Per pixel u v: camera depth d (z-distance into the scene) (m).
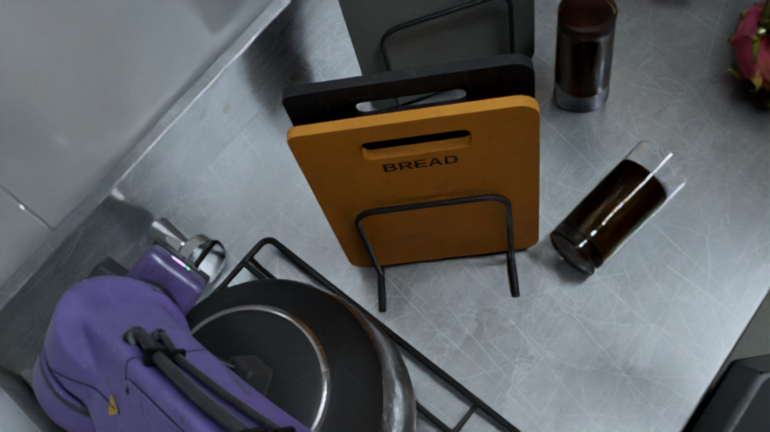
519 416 0.764
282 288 0.733
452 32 0.849
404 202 0.725
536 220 0.772
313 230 0.892
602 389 0.762
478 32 0.860
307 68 0.995
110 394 0.404
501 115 0.607
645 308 0.789
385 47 0.825
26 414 0.801
